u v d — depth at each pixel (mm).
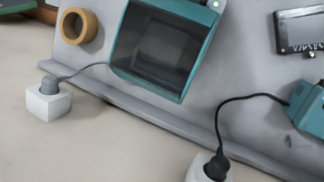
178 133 406
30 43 630
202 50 228
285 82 354
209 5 279
